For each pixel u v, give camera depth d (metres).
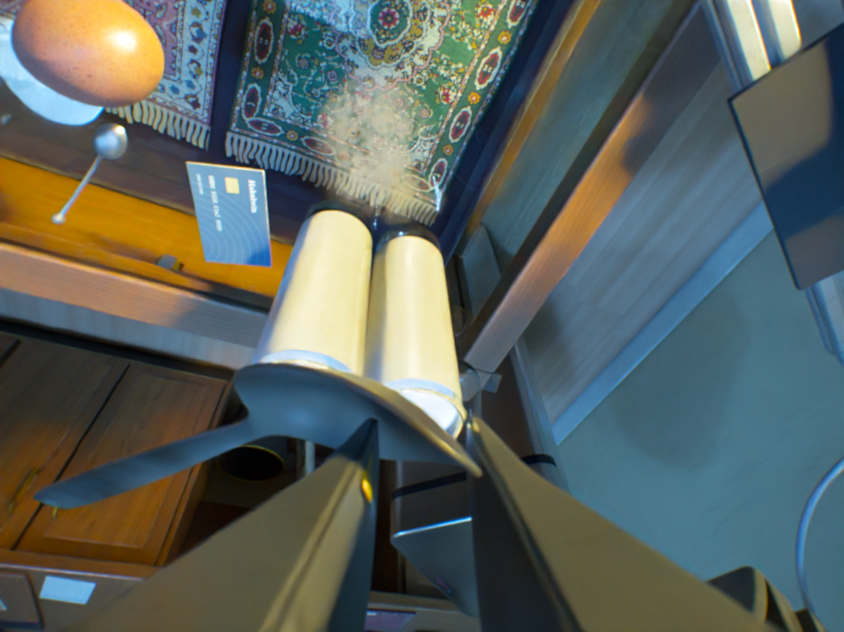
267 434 0.115
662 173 1.309
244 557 0.051
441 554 0.804
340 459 0.078
